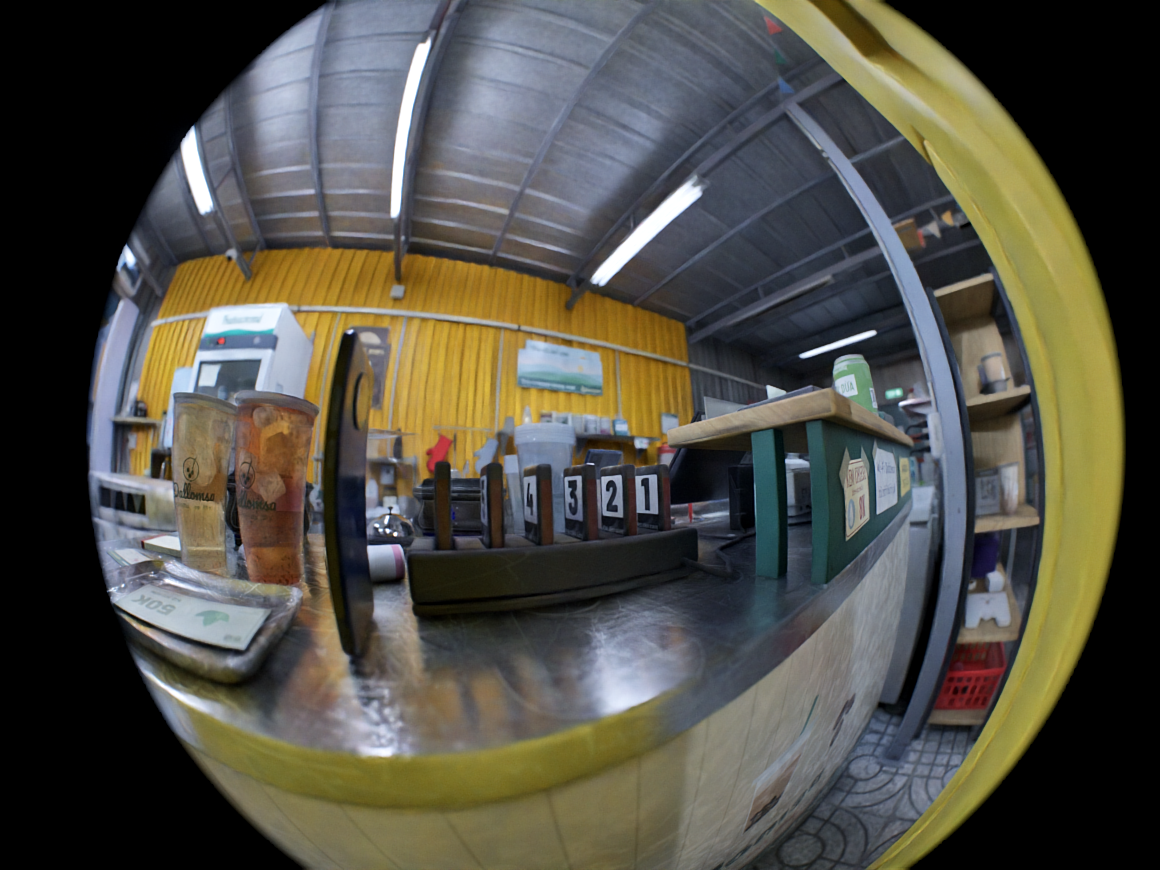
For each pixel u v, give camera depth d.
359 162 1.052
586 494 0.257
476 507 0.438
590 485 0.259
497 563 0.199
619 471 0.285
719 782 0.132
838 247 1.895
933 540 0.724
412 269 2.048
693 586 0.252
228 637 0.054
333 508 0.110
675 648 0.146
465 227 1.943
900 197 1.152
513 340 2.479
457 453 2.148
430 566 0.177
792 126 0.995
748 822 0.150
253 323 0.855
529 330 2.516
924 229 1.151
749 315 2.794
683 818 0.112
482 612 0.189
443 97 0.832
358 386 0.140
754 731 0.153
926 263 1.677
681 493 0.527
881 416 0.578
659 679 0.117
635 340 3.147
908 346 3.392
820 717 0.222
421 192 1.506
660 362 3.251
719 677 0.122
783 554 0.245
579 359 2.746
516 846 0.062
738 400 3.926
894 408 3.852
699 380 3.566
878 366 4.057
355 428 0.145
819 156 1.145
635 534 0.273
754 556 0.330
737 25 0.420
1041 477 0.246
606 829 0.086
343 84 0.428
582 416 2.440
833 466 0.218
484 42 0.539
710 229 2.076
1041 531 0.219
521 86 0.883
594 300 2.956
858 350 3.872
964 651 0.496
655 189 1.666
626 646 0.153
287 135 0.503
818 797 0.294
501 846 0.058
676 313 3.429
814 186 1.369
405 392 1.974
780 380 4.637
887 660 0.479
